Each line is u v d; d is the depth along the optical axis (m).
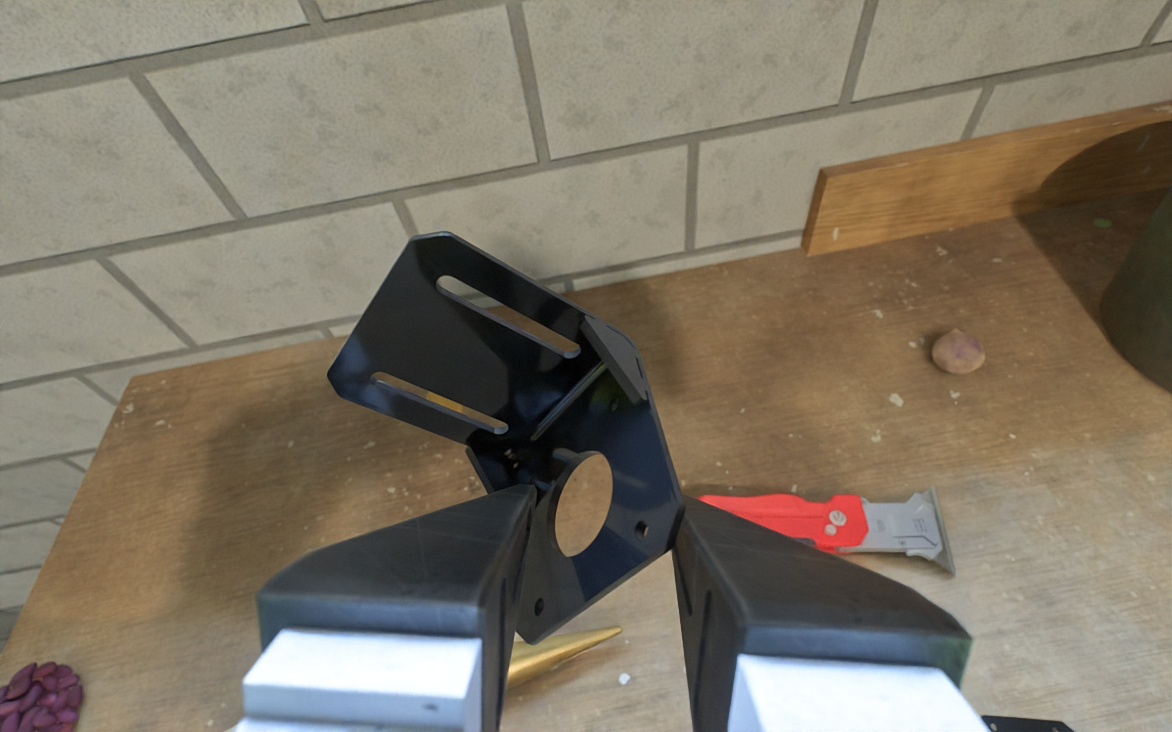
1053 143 0.486
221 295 0.500
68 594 0.418
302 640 0.061
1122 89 0.477
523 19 0.365
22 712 0.356
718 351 0.489
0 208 0.409
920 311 0.490
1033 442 0.403
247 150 0.404
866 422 0.429
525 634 0.110
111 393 0.576
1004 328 0.468
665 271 0.562
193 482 0.468
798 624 0.062
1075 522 0.366
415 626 0.063
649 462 0.102
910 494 0.391
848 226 0.525
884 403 0.437
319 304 0.526
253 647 0.378
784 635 0.062
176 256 0.462
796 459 0.417
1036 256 0.514
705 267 0.556
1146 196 0.545
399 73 0.379
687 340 0.500
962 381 0.441
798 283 0.528
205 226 0.445
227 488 0.460
